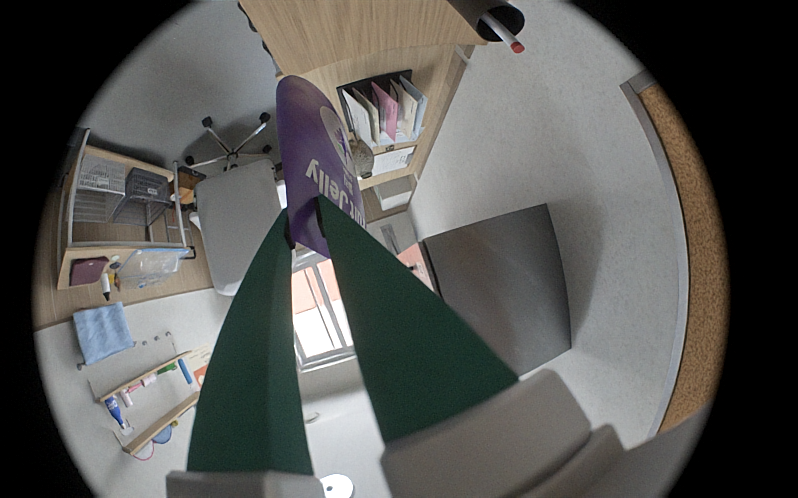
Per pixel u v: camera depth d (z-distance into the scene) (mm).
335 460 1184
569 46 85
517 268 350
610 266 223
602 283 249
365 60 305
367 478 981
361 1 112
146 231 1068
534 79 187
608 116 115
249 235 1032
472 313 363
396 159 904
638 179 121
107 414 451
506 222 339
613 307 232
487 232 343
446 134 592
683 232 72
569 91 146
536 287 354
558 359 427
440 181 842
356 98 397
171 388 1019
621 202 164
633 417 176
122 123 381
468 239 346
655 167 86
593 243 248
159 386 925
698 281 62
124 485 306
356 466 1095
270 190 1099
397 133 678
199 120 827
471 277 354
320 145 103
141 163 687
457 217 829
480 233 344
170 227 1239
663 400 109
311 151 95
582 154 195
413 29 179
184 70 413
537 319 362
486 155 452
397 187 1375
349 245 54
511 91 252
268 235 72
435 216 1122
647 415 144
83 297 479
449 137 585
